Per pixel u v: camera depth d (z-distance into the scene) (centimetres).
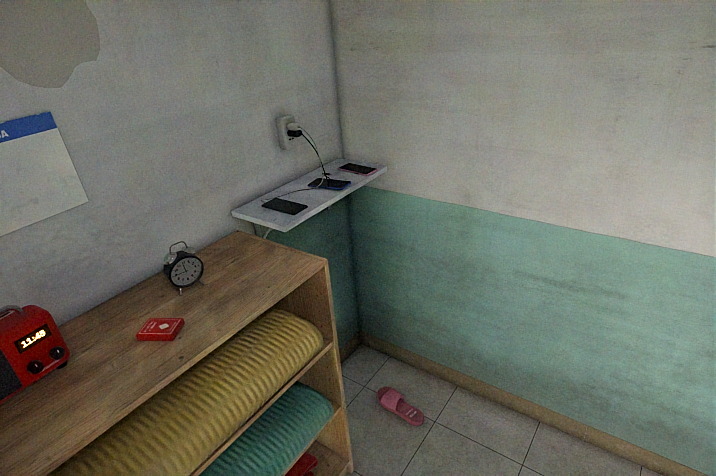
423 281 204.4
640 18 118.3
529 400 197.8
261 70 151.7
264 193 165.7
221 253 143.8
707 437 157.0
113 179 118.9
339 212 207.5
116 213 121.7
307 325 137.0
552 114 141.4
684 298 141.7
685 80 118.4
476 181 167.1
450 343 211.4
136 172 123.7
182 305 119.7
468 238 179.9
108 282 124.2
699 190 127.1
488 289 184.9
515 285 176.4
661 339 151.6
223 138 145.1
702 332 142.9
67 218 111.8
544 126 144.4
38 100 101.2
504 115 150.4
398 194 191.2
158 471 98.4
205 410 110.4
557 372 182.5
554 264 162.8
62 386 96.3
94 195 115.9
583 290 160.6
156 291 126.7
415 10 152.9
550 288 168.0
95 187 115.6
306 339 133.5
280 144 165.4
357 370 235.3
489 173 162.7
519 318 182.1
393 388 216.7
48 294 112.1
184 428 106.1
